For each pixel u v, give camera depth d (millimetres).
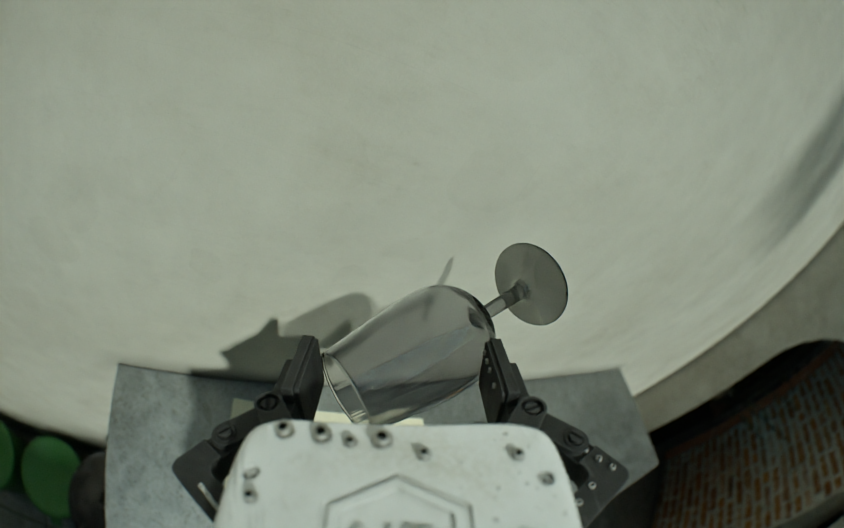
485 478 80
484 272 343
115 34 103
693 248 418
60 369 330
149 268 238
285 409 117
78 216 176
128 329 294
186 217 212
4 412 471
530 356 581
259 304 308
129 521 225
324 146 200
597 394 777
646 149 249
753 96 205
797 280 986
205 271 258
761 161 287
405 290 339
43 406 440
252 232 240
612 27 161
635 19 155
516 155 235
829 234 749
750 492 1132
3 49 60
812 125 240
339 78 168
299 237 255
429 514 70
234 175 199
